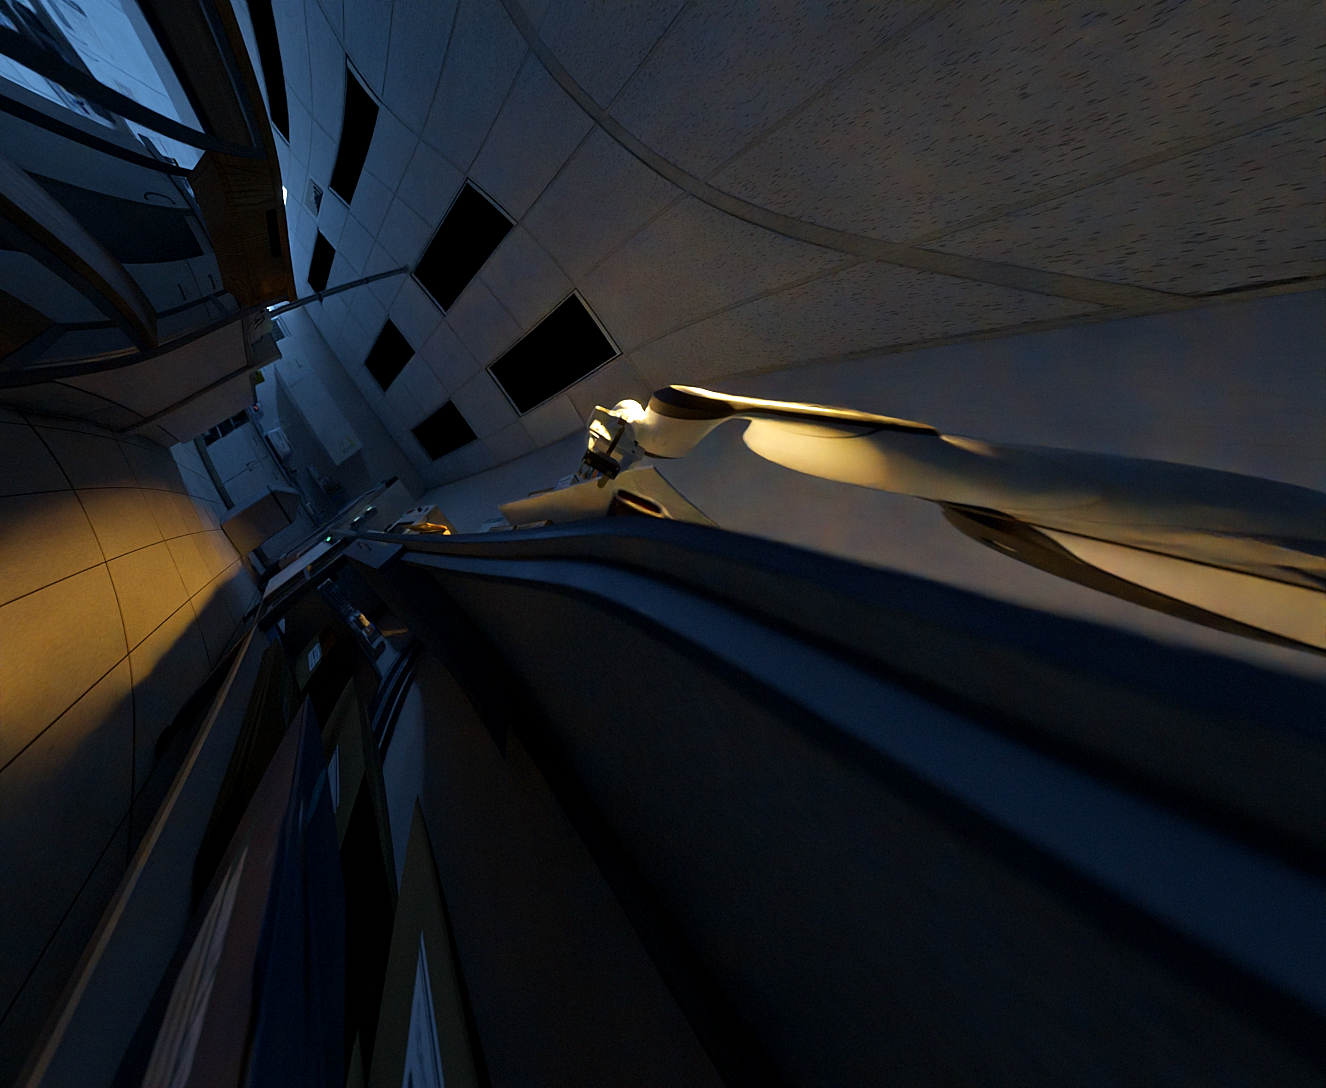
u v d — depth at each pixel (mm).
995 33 948
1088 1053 225
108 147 737
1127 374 899
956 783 158
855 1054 349
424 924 519
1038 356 983
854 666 176
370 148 2301
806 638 183
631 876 539
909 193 1014
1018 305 1036
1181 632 614
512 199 1669
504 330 2274
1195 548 478
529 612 430
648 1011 540
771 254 1111
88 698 681
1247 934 144
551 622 391
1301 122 916
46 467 830
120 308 550
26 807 606
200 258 1209
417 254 2587
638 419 563
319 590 1161
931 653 165
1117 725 154
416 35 1659
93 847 664
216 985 366
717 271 1174
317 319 4784
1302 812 148
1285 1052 183
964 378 977
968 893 217
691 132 1112
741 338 1216
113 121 4073
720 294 1193
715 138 1093
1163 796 155
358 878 621
